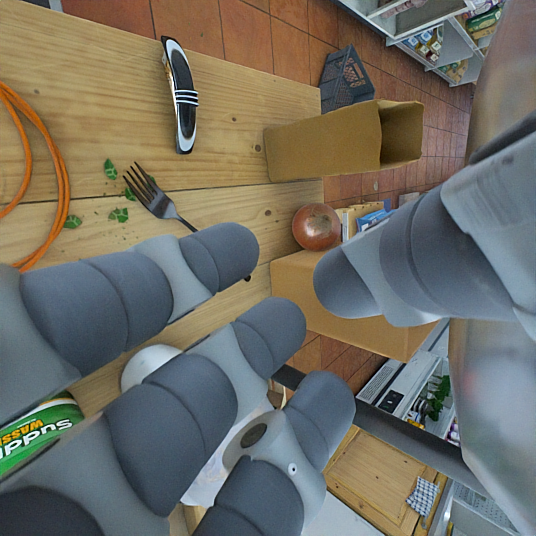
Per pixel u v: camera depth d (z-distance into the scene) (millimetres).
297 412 84
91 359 53
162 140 293
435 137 3592
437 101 3474
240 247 89
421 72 3006
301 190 463
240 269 90
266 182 405
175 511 321
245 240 91
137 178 281
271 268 425
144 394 57
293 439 77
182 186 315
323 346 2293
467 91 4383
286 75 1620
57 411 218
